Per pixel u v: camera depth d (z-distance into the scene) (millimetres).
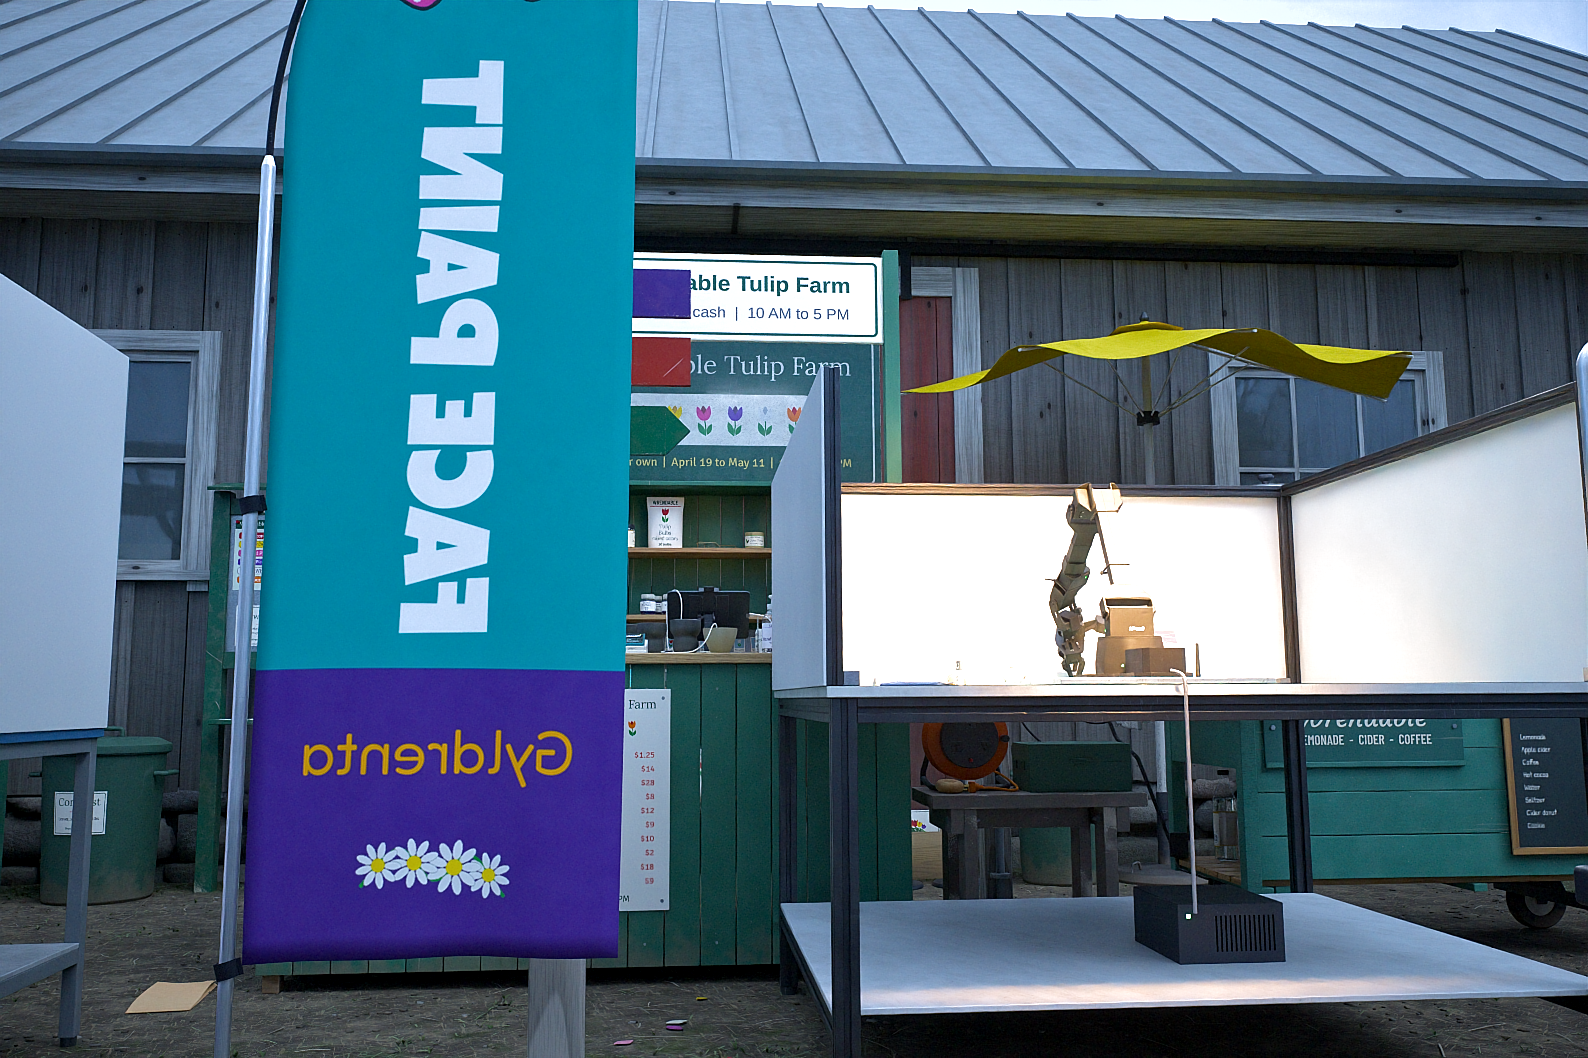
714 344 6044
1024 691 2306
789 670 2990
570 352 2012
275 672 1917
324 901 1880
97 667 3014
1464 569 2900
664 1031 3043
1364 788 3772
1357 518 3361
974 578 3648
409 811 1904
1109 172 5858
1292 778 3598
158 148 5516
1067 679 2328
